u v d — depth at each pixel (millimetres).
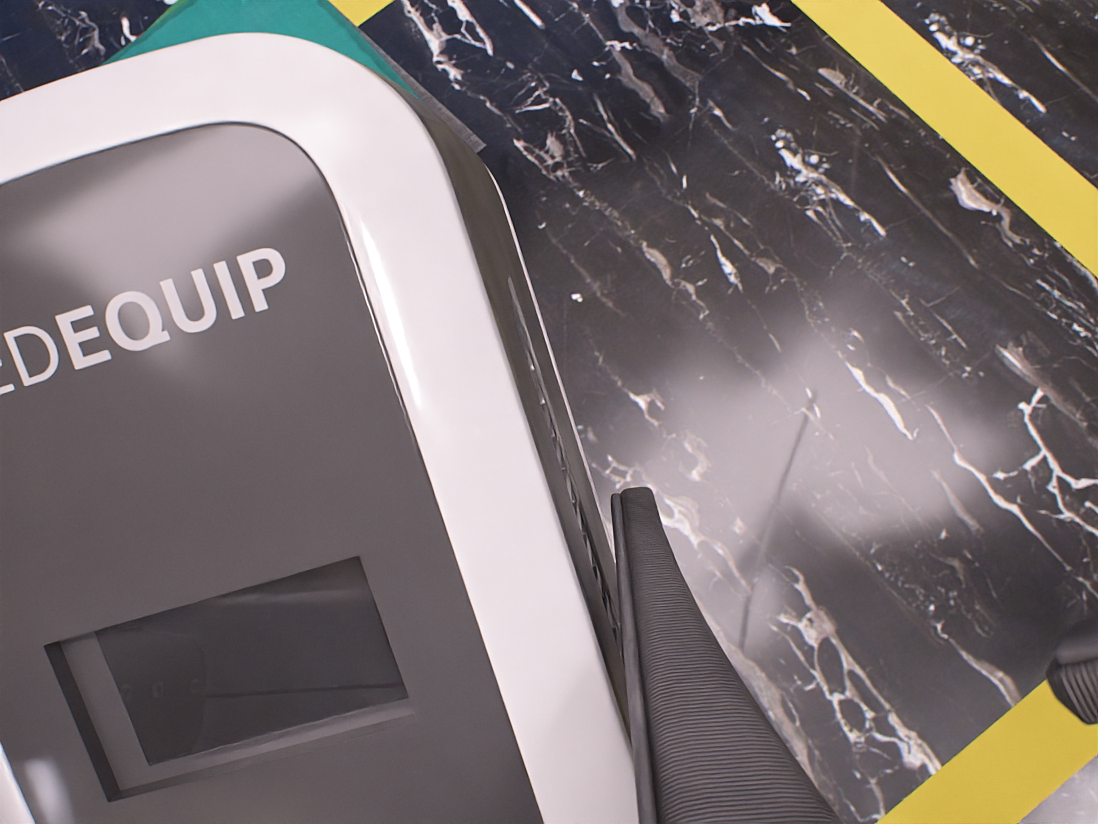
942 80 366
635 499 97
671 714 70
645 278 360
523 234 373
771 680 312
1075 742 294
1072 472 317
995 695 301
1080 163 348
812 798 62
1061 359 329
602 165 377
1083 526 312
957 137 358
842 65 374
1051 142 352
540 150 383
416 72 402
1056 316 333
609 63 390
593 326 357
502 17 404
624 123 381
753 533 326
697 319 352
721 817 61
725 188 366
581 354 355
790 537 324
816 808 61
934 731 301
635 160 375
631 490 98
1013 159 352
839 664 310
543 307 362
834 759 302
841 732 304
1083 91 356
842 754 302
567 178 377
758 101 375
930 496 322
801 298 349
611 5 398
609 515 335
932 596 312
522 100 391
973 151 355
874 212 354
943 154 357
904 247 349
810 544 323
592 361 353
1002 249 343
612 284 361
